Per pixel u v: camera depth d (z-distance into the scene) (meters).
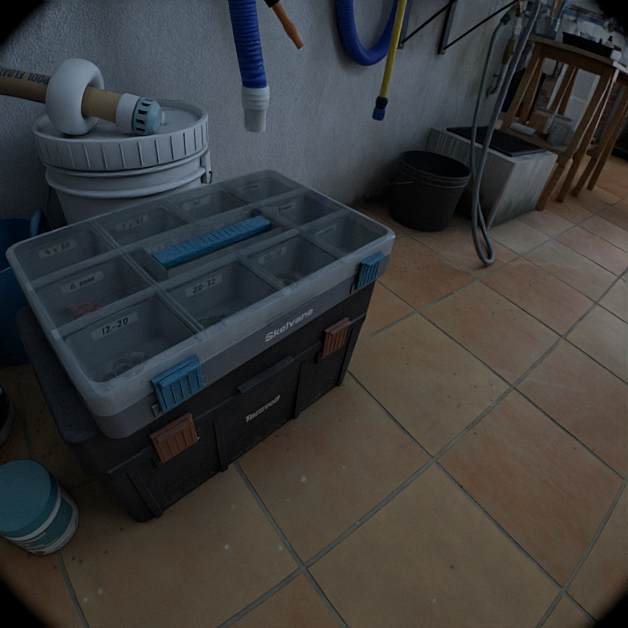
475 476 0.693
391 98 1.296
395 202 1.435
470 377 0.886
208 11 0.780
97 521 0.551
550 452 0.747
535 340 1.018
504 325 1.052
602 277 1.353
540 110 1.788
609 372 0.954
